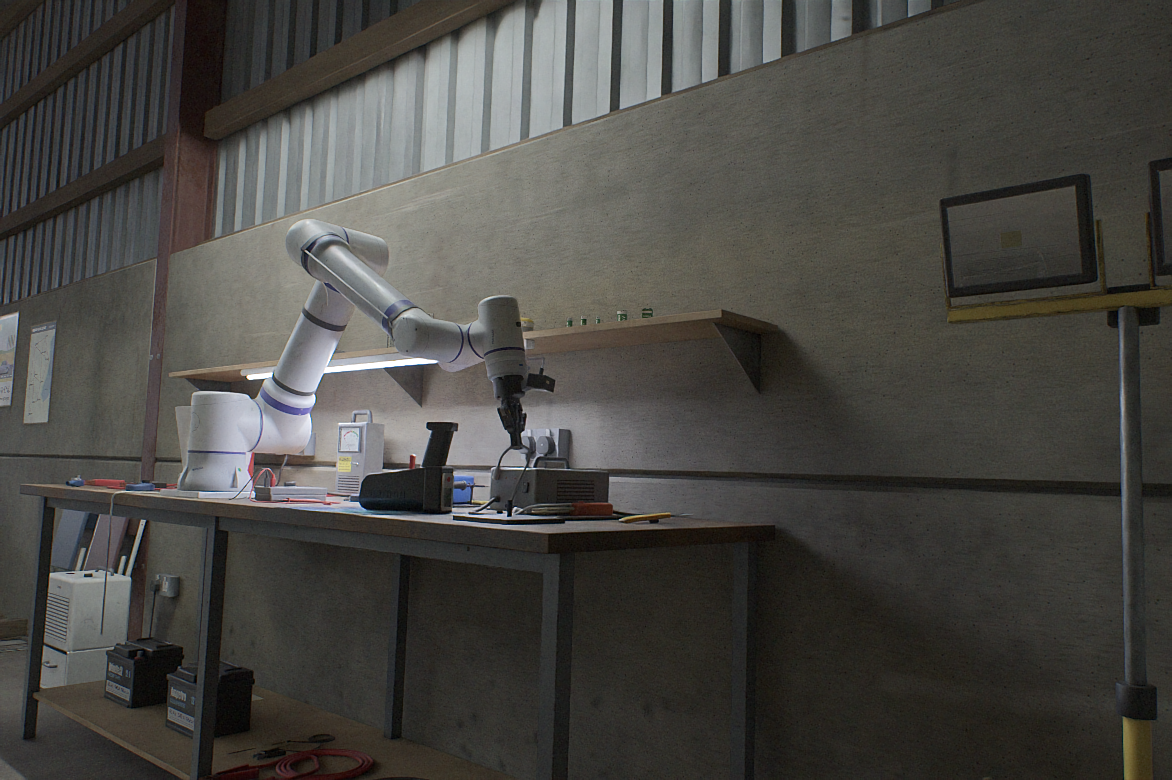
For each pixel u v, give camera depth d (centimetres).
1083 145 171.3
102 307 492.2
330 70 379.6
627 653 233.1
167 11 520.7
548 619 159.4
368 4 382.2
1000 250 131.7
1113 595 161.7
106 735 282.9
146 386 445.5
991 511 176.6
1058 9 176.5
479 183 288.9
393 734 284.0
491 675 265.9
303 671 331.9
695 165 232.0
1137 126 165.6
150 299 451.1
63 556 460.9
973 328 181.9
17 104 668.8
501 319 216.6
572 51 297.3
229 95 461.4
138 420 448.2
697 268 228.8
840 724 193.4
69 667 373.2
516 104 311.0
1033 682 169.1
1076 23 174.1
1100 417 165.5
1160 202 118.0
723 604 215.2
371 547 197.7
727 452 218.1
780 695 203.3
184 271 427.9
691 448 225.2
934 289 187.9
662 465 230.8
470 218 290.4
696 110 233.3
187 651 393.1
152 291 450.3
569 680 159.6
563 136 265.2
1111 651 161.2
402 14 347.8
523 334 234.2
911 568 186.1
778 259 213.3
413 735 287.2
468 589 275.8
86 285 510.8
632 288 242.5
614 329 214.4
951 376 184.0
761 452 211.9
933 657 181.6
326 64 382.2
